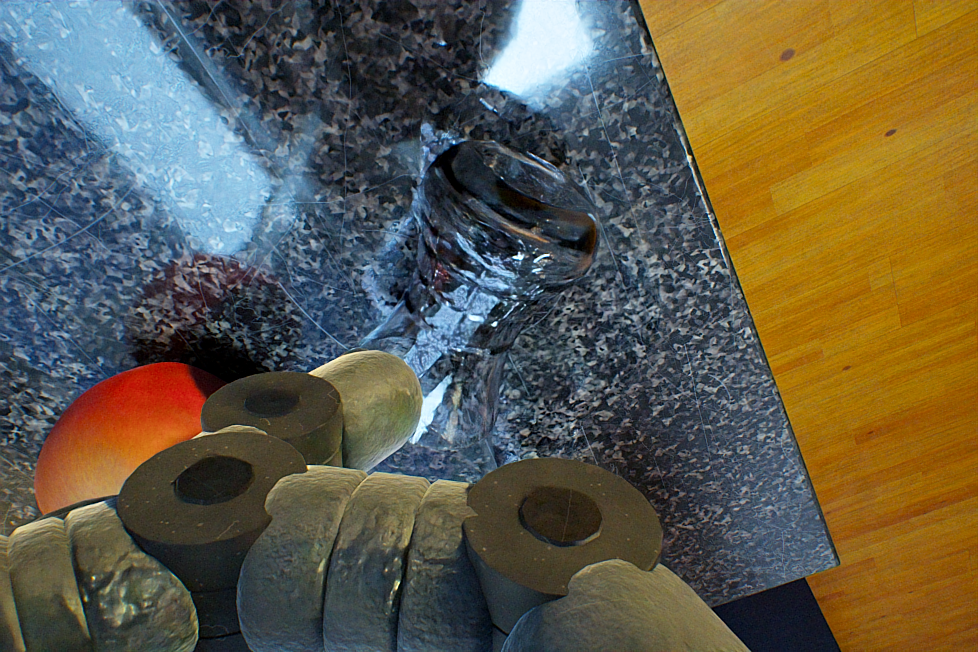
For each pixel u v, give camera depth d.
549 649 0.064
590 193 0.217
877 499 1.690
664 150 0.210
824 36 0.978
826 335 1.337
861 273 1.249
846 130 1.071
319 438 0.116
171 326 0.236
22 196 0.202
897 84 1.031
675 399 0.278
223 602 0.075
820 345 1.352
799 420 1.485
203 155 0.199
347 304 0.236
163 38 0.179
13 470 0.272
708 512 0.328
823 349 1.359
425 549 0.073
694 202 0.222
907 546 1.835
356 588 0.072
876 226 1.188
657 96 0.199
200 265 0.222
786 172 1.108
